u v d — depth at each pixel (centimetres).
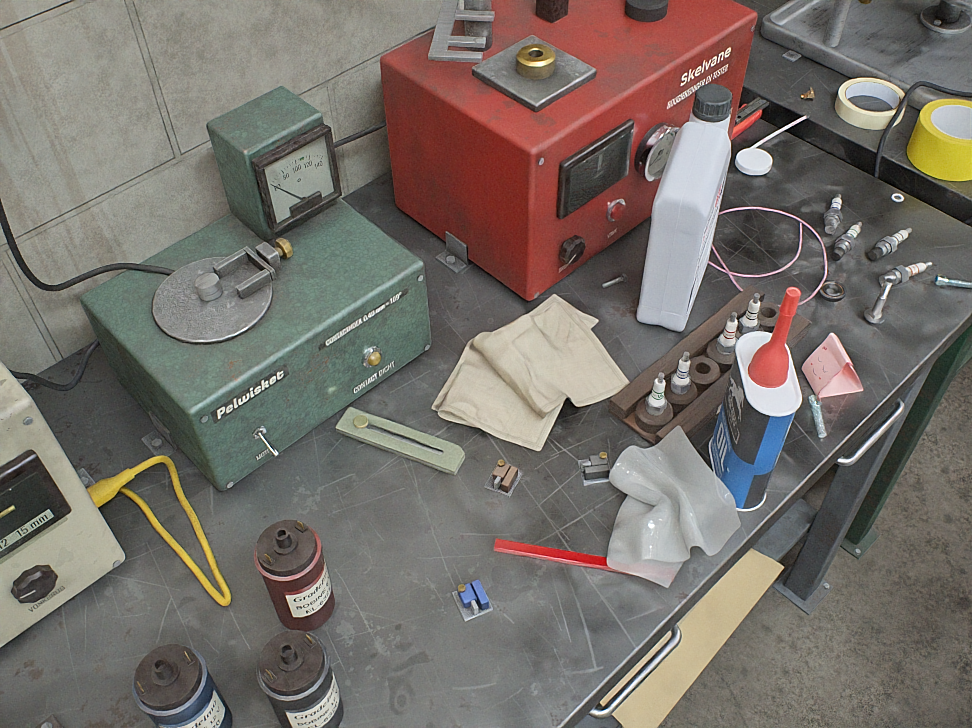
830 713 177.6
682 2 121.7
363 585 96.5
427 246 128.5
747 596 161.1
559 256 118.7
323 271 104.2
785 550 174.6
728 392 97.9
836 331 117.6
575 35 117.1
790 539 176.0
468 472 105.1
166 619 94.5
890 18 162.4
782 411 89.3
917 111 146.2
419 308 109.2
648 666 99.9
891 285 122.5
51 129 100.0
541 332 117.0
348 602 95.4
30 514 83.0
